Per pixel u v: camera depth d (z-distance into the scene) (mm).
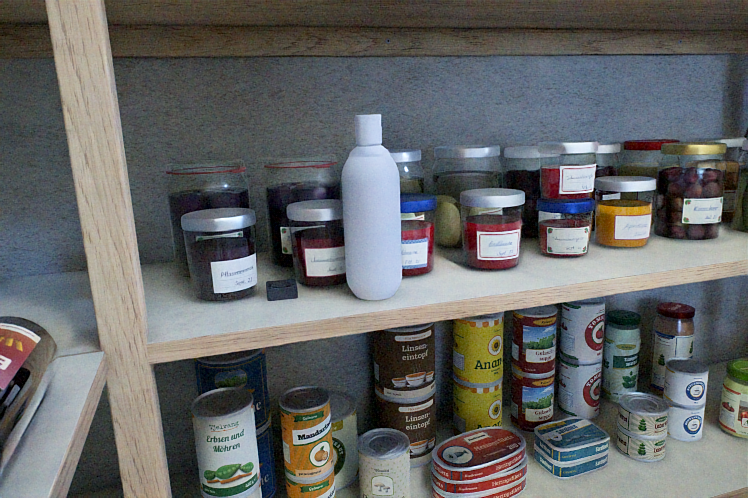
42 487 318
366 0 648
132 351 520
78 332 559
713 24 949
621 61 1004
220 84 813
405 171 925
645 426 880
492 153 812
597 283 665
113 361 517
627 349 1034
